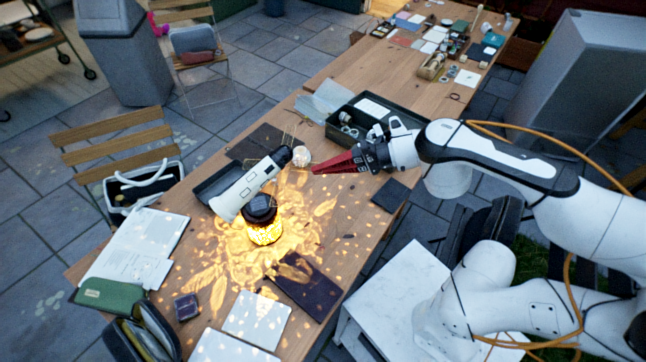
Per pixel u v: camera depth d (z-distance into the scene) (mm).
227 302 893
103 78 2848
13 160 2201
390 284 1045
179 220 1051
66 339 1487
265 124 1377
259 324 850
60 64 2982
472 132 531
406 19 2060
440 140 533
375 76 1632
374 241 1024
